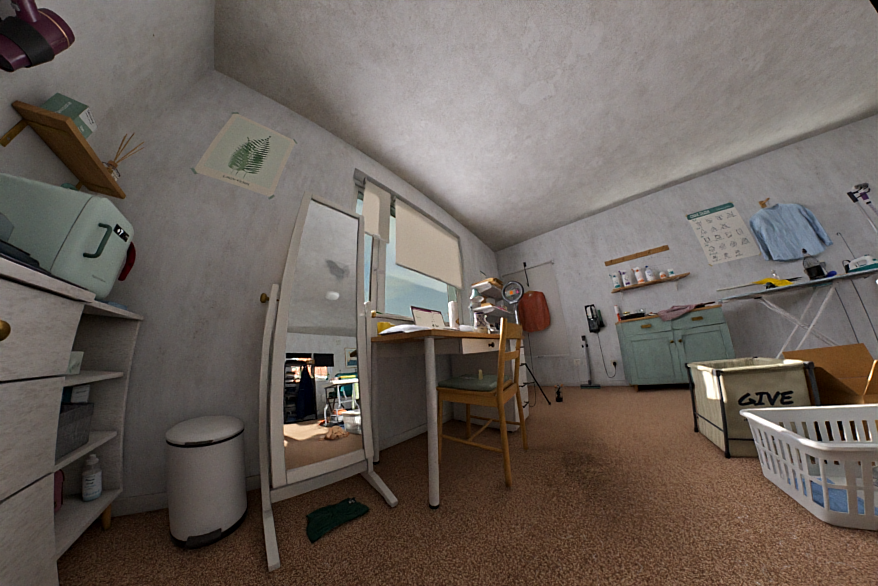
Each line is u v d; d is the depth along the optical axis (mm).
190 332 560
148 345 448
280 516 461
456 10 563
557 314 2402
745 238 880
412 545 404
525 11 525
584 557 276
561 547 323
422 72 883
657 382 1233
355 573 310
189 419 451
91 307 242
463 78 910
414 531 457
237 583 224
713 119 665
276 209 897
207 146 648
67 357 148
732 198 940
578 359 2117
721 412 405
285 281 684
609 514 372
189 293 577
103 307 267
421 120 1213
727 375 418
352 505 547
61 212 159
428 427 646
